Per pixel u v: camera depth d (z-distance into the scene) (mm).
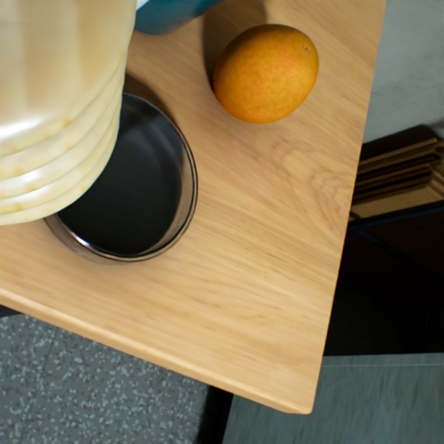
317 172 496
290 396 443
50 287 352
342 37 542
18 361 1079
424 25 949
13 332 1082
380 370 948
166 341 391
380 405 921
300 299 463
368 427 921
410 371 906
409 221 1202
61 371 1122
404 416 882
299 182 482
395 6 929
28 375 1086
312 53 398
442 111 1123
